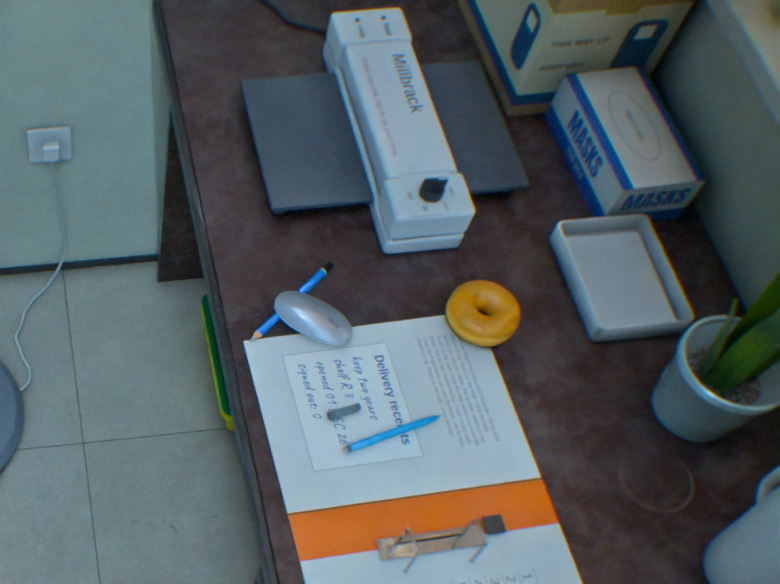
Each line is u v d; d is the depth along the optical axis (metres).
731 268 1.425
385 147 1.418
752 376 1.238
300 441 1.292
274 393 1.325
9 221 2.186
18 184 2.090
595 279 1.401
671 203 1.436
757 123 1.346
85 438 2.142
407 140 1.424
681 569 1.217
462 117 1.512
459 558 1.219
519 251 1.441
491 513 1.247
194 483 2.094
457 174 1.396
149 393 2.195
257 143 1.485
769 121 1.324
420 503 1.252
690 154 1.422
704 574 1.214
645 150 1.425
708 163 1.450
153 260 2.358
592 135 1.446
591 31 1.432
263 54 1.623
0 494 2.079
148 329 2.272
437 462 1.279
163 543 2.032
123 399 2.187
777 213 1.327
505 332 1.332
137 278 2.338
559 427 1.307
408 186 1.384
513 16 1.506
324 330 1.350
